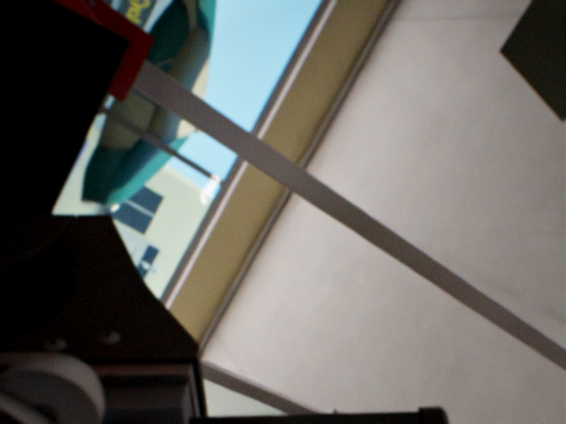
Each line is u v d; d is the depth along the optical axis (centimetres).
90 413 10.9
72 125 38.1
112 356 13.1
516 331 108.1
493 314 104.6
